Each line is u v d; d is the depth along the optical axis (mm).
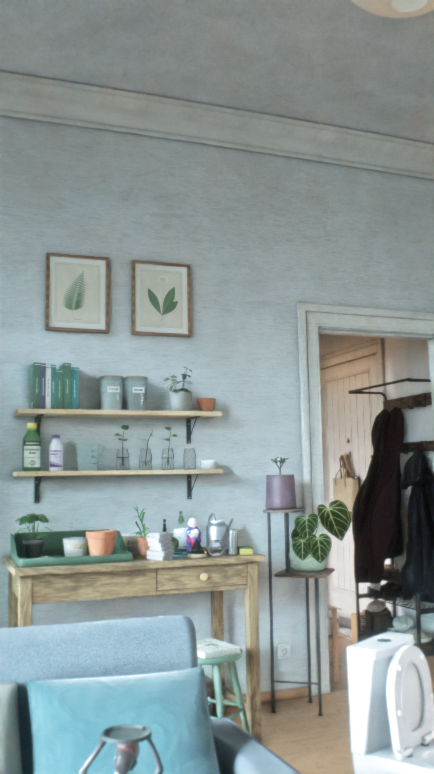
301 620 4182
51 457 3680
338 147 4598
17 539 3540
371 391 5888
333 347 6464
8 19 3323
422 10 1806
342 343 6323
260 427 4230
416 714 2457
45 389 3653
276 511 3931
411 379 4871
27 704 1696
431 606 5103
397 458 5269
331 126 4433
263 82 3934
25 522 3394
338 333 4574
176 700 1705
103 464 3886
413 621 4993
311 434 4321
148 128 4179
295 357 4362
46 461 3783
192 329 4152
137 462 3952
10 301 3811
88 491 3841
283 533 4205
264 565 4141
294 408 4321
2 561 3609
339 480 6107
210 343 4181
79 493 3824
